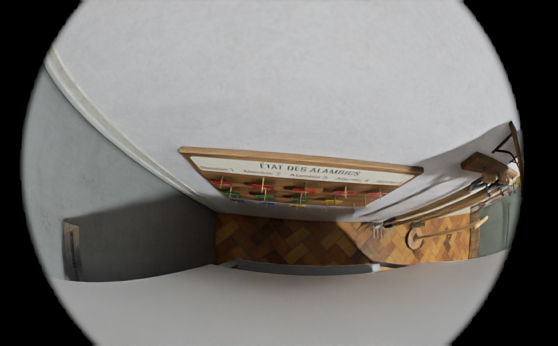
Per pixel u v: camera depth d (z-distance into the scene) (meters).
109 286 0.209
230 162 0.540
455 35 0.096
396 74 0.212
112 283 0.231
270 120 0.371
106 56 0.185
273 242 1.711
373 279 0.677
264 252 1.680
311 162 0.489
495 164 0.287
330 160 0.485
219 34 0.194
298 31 0.186
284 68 0.247
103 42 0.154
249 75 0.265
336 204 0.935
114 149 0.522
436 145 0.351
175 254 0.932
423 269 0.636
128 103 0.322
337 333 0.226
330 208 1.142
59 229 0.210
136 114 0.364
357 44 0.186
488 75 0.099
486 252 0.923
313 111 0.331
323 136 0.404
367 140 0.393
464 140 0.292
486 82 0.116
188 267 1.066
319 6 0.147
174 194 1.013
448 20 0.083
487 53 0.064
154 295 0.286
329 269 1.400
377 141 0.390
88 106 0.299
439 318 0.132
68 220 0.261
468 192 0.416
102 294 0.160
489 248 0.878
